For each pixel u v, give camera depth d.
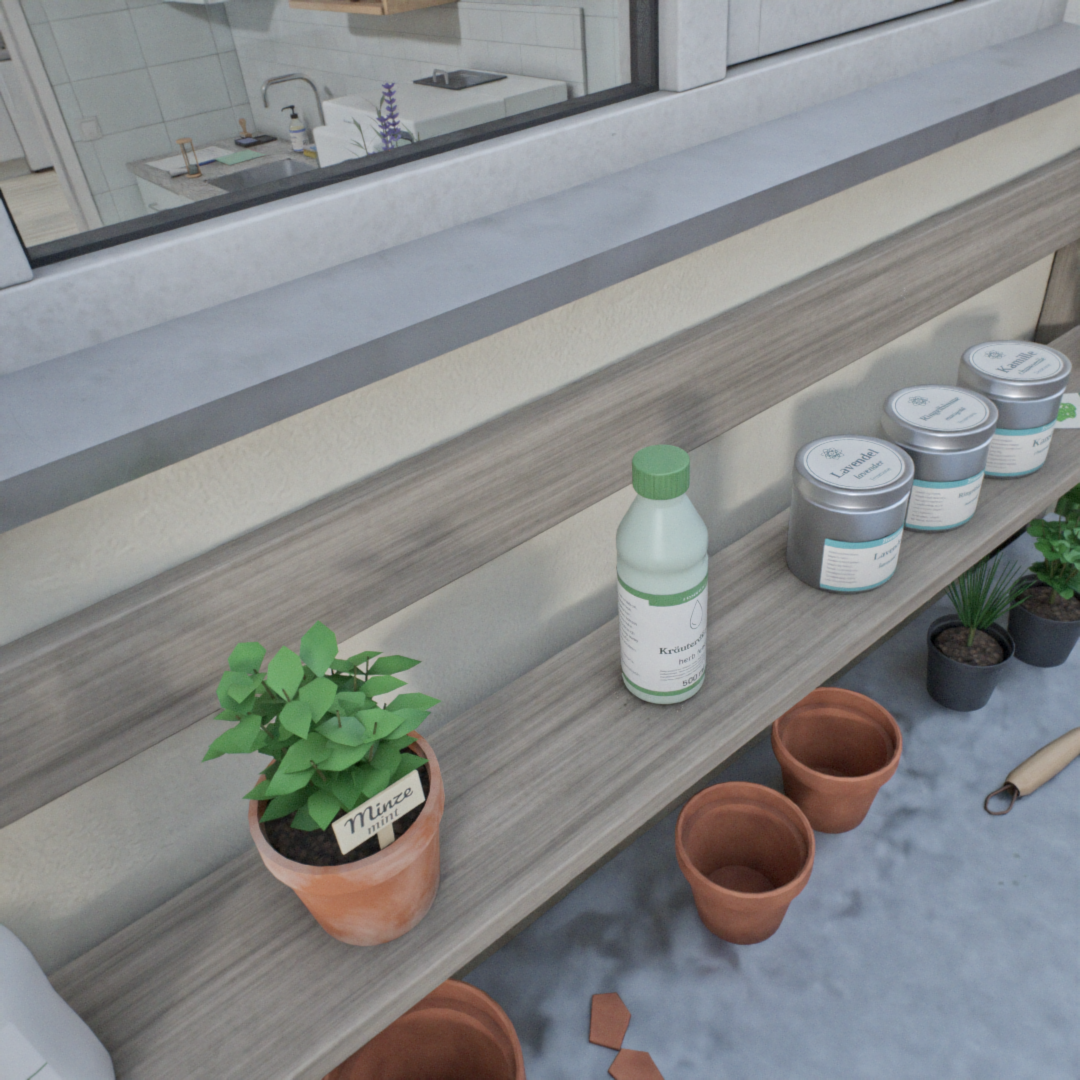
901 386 1.031
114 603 0.518
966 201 0.920
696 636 0.645
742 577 0.791
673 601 0.616
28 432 0.470
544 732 0.671
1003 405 0.828
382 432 0.613
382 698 0.721
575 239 0.633
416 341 0.557
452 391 0.635
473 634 0.756
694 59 0.716
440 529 0.634
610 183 0.700
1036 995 0.801
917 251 0.865
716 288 0.763
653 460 0.584
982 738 1.027
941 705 1.070
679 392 0.733
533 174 0.667
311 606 0.592
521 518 0.681
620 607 0.649
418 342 0.559
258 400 0.509
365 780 0.477
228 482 0.558
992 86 0.867
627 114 0.698
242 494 0.567
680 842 0.830
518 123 0.669
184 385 0.502
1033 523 1.061
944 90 0.857
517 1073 0.664
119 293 0.525
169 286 0.541
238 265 0.561
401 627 0.701
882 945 0.849
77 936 0.633
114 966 0.555
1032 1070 0.755
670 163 0.729
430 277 0.592
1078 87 0.923
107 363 0.516
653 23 0.705
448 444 0.627
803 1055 0.779
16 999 0.417
